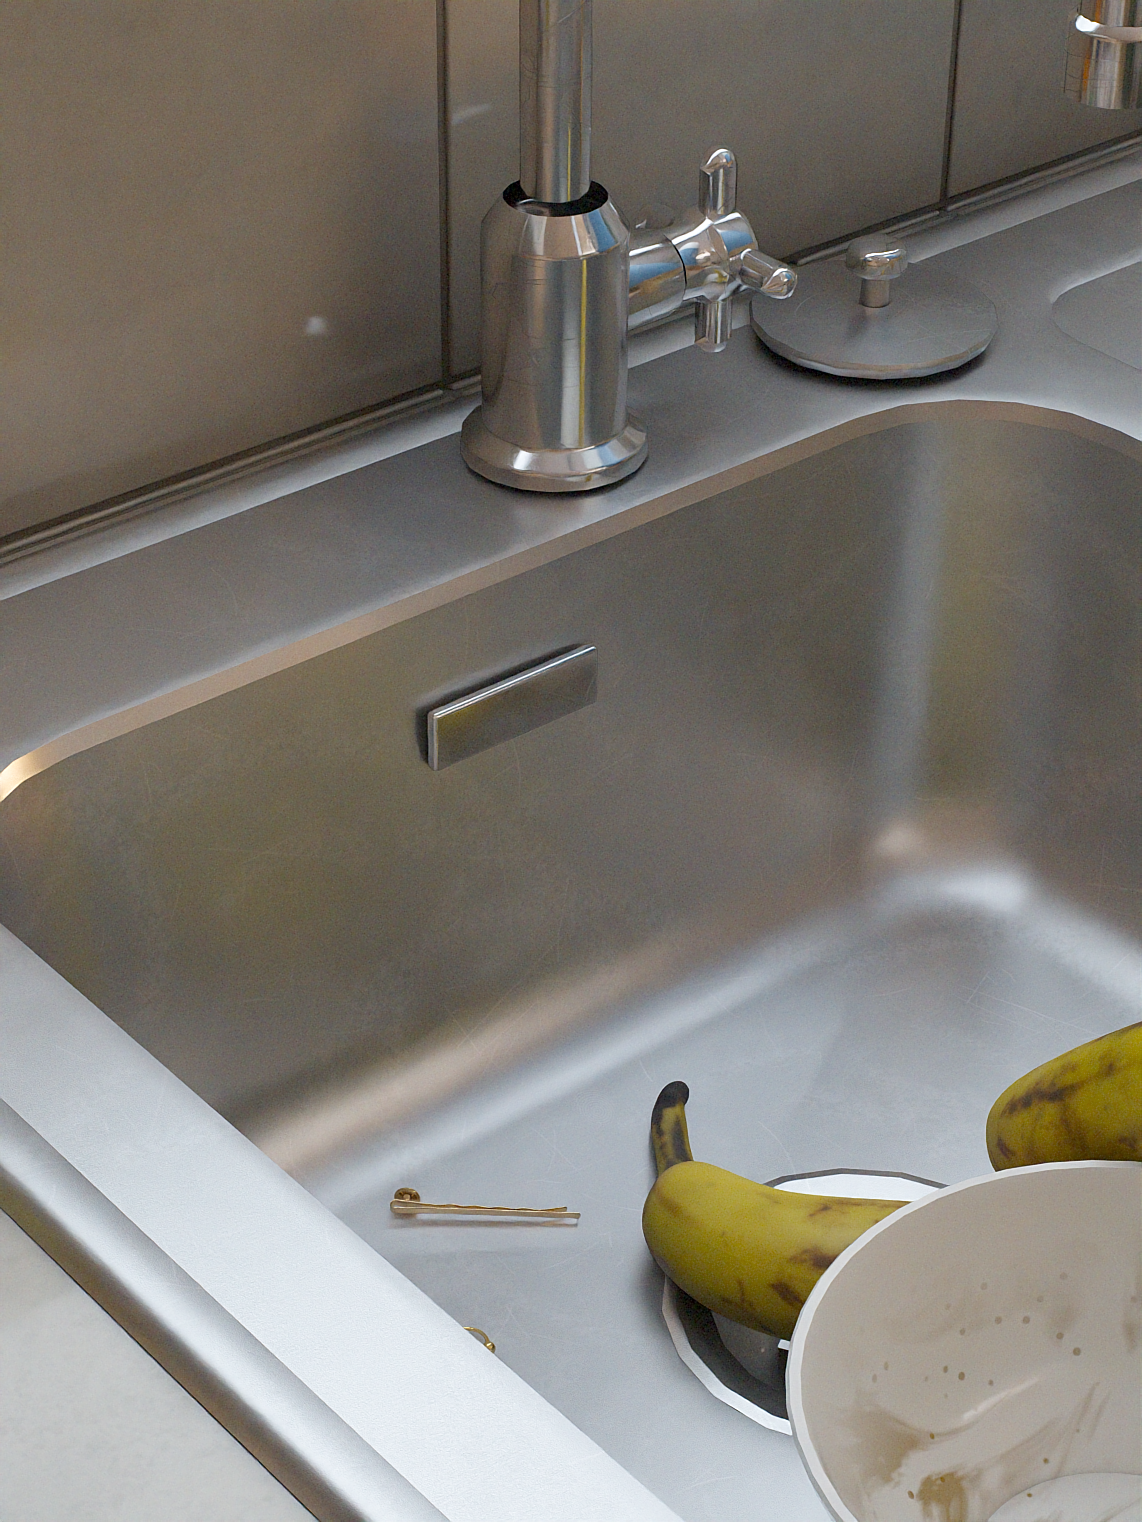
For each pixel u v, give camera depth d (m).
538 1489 0.576
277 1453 0.582
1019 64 1.038
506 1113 0.891
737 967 0.943
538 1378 0.810
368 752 0.843
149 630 0.818
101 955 0.810
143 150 0.833
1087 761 0.957
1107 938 0.954
